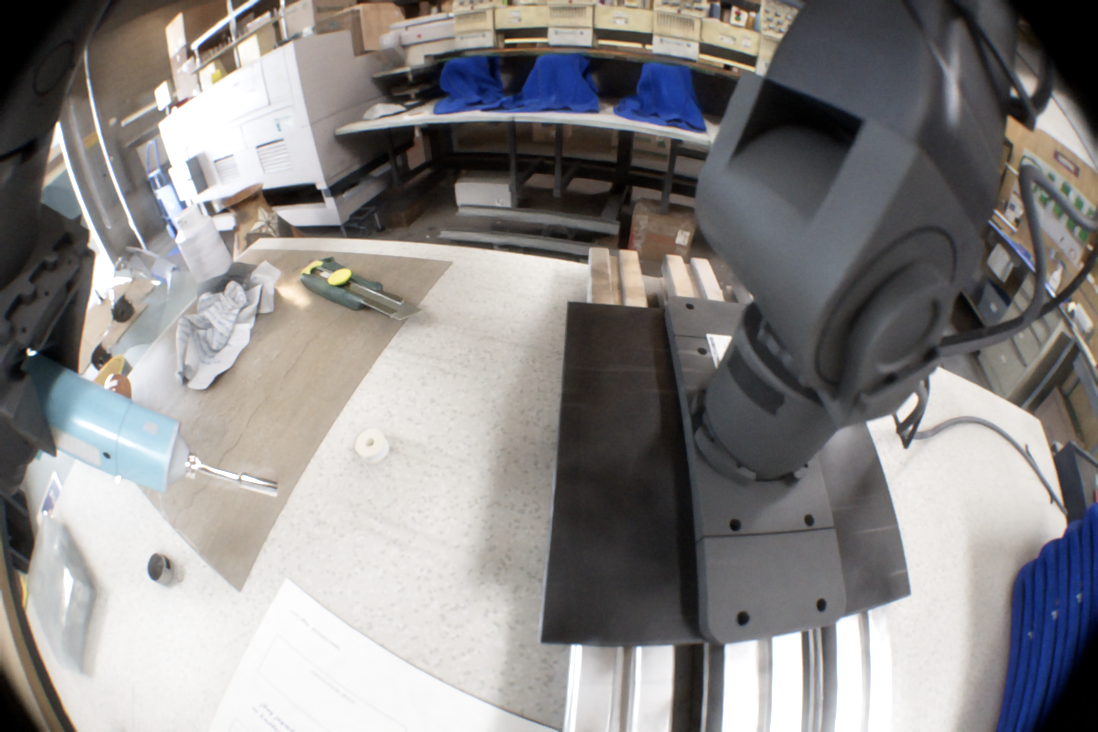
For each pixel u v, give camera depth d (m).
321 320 0.312
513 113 1.345
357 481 0.214
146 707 0.081
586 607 0.130
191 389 0.261
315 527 0.193
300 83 1.181
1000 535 0.138
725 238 0.099
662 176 2.108
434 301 0.323
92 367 0.407
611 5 1.182
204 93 1.188
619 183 2.173
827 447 0.170
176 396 0.256
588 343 0.219
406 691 0.138
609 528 0.151
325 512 0.200
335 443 0.231
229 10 1.587
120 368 0.335
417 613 0.166
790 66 0.060
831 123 0.074
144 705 0.081
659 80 1.263
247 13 1.606
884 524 0.136
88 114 1.189
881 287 0.059
